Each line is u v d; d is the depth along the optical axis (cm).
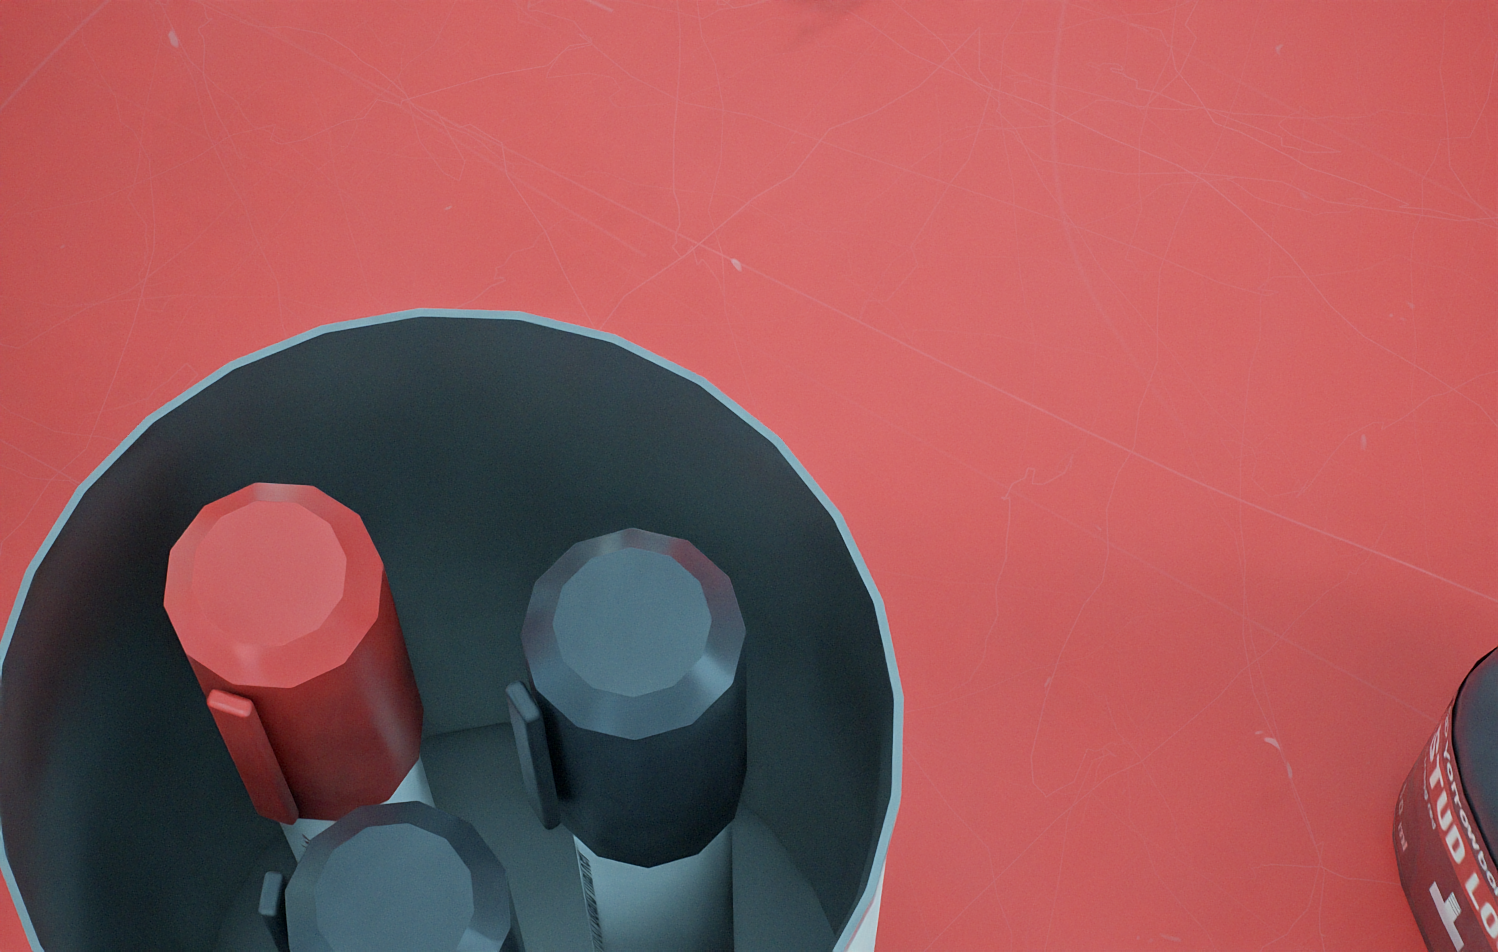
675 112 48.3
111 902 37.7
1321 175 48.0
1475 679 40.5
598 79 48.5
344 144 48.2
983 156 48.1
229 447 34.7
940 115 48.3
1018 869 44.7
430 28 48.8
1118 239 47.7
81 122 48.3
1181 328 47.2
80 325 47.3
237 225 47.8
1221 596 45.9
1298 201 47.9
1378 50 48.6
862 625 33.3
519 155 48.1
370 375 34.5
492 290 47.4
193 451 34.2
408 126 48.3
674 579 31.8
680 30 48.7
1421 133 48.2
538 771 33.2
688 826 34.6
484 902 30.9
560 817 34.9
